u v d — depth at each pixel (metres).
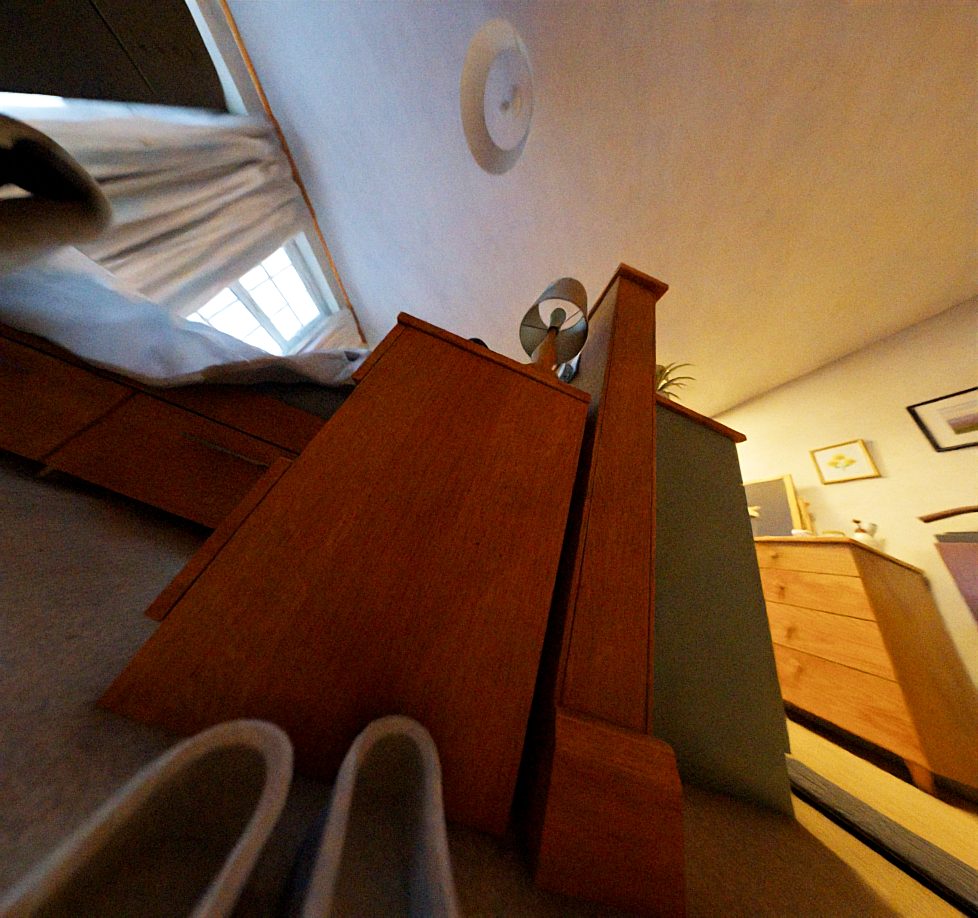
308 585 0.206
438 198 1.512
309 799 0.152
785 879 0.224
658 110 0.984
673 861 0.171
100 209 0.492
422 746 0.161
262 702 0.173
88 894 0.089
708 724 0.345
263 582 0.200
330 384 0.604
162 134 1.023
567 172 1.227
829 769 0.557
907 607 0.879
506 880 0.149
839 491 1.293
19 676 0.155
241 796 0.120
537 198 1.355
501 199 1.413
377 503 0.246
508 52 0.984
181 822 0.112
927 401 1.117
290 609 0.197
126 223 1.031
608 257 1.483
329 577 0.212
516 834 0.178
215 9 1.084
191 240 1.222
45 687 0.155
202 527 0.562
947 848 0.394
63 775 0.122
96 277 0.728
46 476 0.474
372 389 0.299
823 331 1.428
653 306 0.546
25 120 0.785
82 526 0.362
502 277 1.814
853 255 1.136
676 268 1.415
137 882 0.095
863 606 0.858
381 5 0.984
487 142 1.134
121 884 0.094
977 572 0.794
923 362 1.185
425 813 0.140
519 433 0.322
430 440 0.289
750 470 1.766
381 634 0.204
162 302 1.288
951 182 0.897
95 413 0.517
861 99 0.826
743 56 0.833
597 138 1.101
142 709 0.159
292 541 0.217
